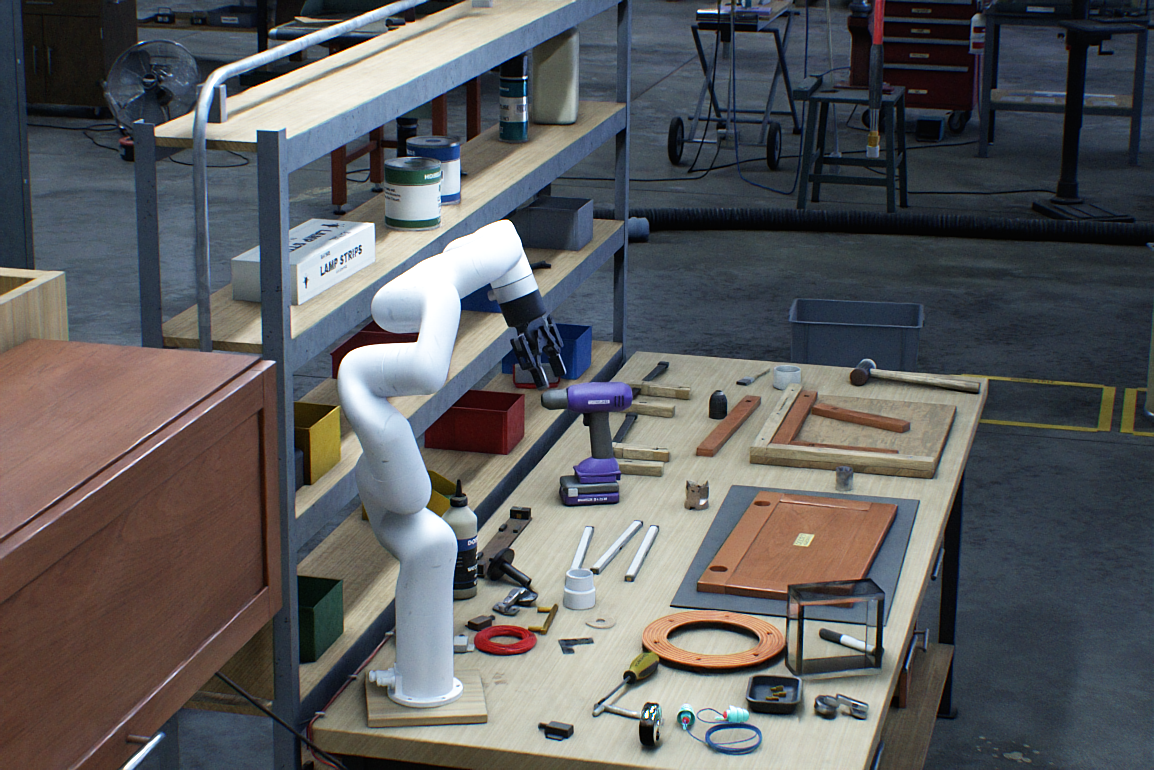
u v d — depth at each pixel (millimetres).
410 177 4485
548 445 5423
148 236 3723
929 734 5505
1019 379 9095
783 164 13211
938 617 6741
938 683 5789
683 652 4148
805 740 3854
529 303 4131
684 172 12960
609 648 4216
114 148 13412
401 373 3763
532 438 5330
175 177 12679
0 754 2232
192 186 12455
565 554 4673
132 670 2513
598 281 10542
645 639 4208
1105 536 7407
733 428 5434
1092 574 7085
